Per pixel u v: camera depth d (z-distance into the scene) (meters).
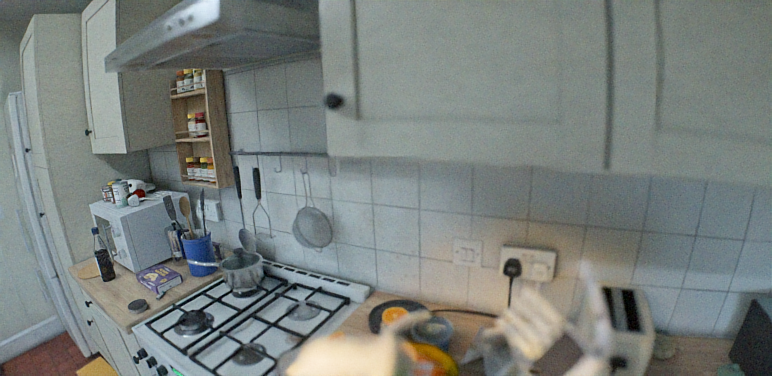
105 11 1.025
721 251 0.614
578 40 0.424
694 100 0.370
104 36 1.061
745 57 0.310
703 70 0.351
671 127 0.397
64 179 1.220
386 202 1.024
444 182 0.925
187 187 1.509
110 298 1.022
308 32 0.731
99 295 1.033
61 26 1.080
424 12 0.522
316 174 1.116
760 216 0.545
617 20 0.389
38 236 1.454
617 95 0.419
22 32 1.506
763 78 0.302
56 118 1.151
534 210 0.832
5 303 1.532
